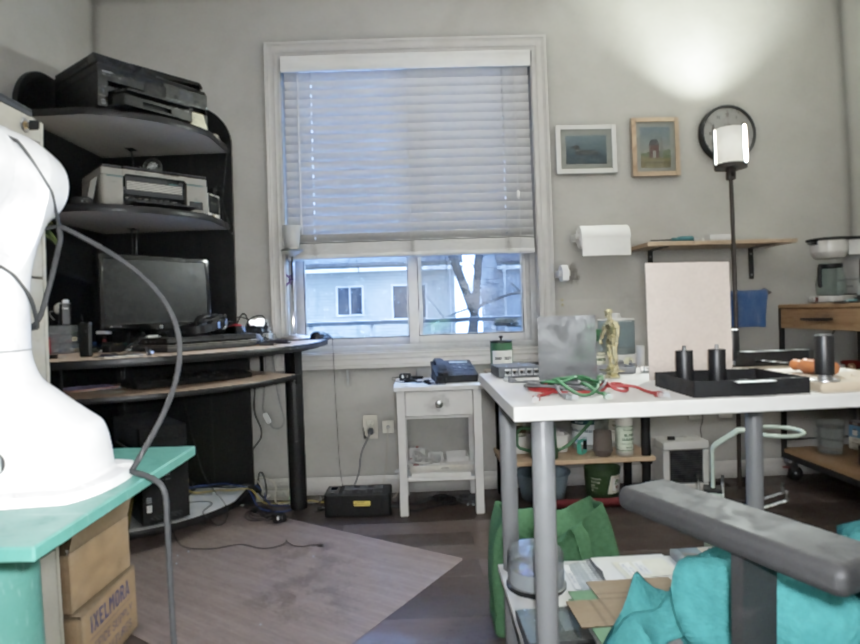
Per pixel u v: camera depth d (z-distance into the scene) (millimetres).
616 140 2820
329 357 2796
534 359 2805
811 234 2837
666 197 2825
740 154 2487
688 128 2825
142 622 1635
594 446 2533
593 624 1100
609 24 2817
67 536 471
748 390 986
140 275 703
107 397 1783
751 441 1430
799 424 2840
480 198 2826
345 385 2806
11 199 600
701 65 2825
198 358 1877
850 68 2789
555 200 2817
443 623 1599
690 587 639
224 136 2709
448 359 2802
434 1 2804
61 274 2354
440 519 2416
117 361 1751
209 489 2595
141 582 1892
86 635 1344
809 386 988
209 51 2789
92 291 2584
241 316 2797
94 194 2249
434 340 2874
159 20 2784
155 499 2150
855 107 2772
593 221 2820
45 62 2401
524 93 2813
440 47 2794
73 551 1346
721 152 2516
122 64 2205
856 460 2490
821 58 2834
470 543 2154
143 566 2018
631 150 2812
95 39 2780
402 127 2815
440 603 1712
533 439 1016
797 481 2716
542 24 2812
